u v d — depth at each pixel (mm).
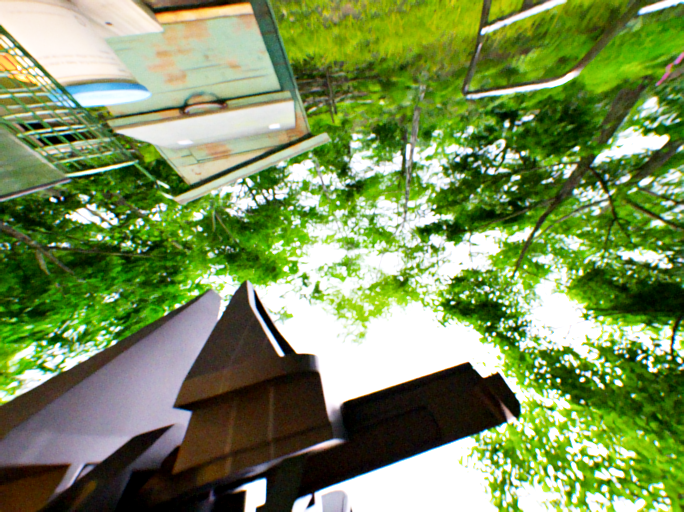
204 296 106
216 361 50
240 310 77
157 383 72
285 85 953
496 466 6896
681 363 4759
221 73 667
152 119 687
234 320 70
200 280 12095
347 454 51
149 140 819
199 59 634
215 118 745
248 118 811
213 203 6942
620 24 571
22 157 270
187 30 590
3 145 257
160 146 995
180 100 687
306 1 1656
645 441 4802
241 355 51
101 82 260
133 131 709
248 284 109
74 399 53
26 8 214
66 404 51
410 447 50
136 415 64
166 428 52
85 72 251
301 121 1068
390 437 52
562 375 4630
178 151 1027
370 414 54
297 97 997
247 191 16505
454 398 54
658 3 980
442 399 54
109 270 7794
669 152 7538
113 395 60
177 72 642
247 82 697
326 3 1796
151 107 682
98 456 53
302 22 1998
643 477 3256
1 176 244
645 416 3788
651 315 6264
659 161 7817
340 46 2812
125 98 323
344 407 56
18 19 215
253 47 645
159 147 997
